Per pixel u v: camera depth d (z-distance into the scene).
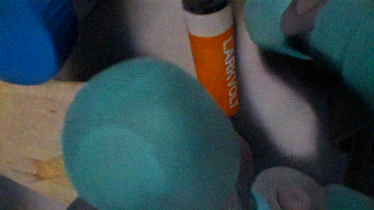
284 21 0.067
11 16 0.072
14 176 0.239
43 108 0.153
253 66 0.121
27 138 0.183
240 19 0.106
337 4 0.054
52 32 0.075
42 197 0.311
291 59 0.114
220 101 0.117
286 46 0.073
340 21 0.052
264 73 0.122
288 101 0.130
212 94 0.115
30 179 0.235
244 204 0.053
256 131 0.150
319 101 0.126
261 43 0.083
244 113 0.142
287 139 0.149
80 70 0.147
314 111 0.131
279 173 0.067
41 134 0.175
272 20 0.072
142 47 0.127
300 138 0.146
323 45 0.055
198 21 0.093
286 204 0.061
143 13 0.114
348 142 0.102
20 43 0.079
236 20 0.107
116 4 0.114
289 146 0.153
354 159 0.096
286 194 0.063
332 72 0.054
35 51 0.080
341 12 0.053
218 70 0.106
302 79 0.119
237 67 0.123
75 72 0.149
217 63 0.104
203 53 0.102
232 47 0.104
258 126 0.147
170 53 0.126
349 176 0.095
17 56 0.083
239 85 0.130
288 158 0.160
